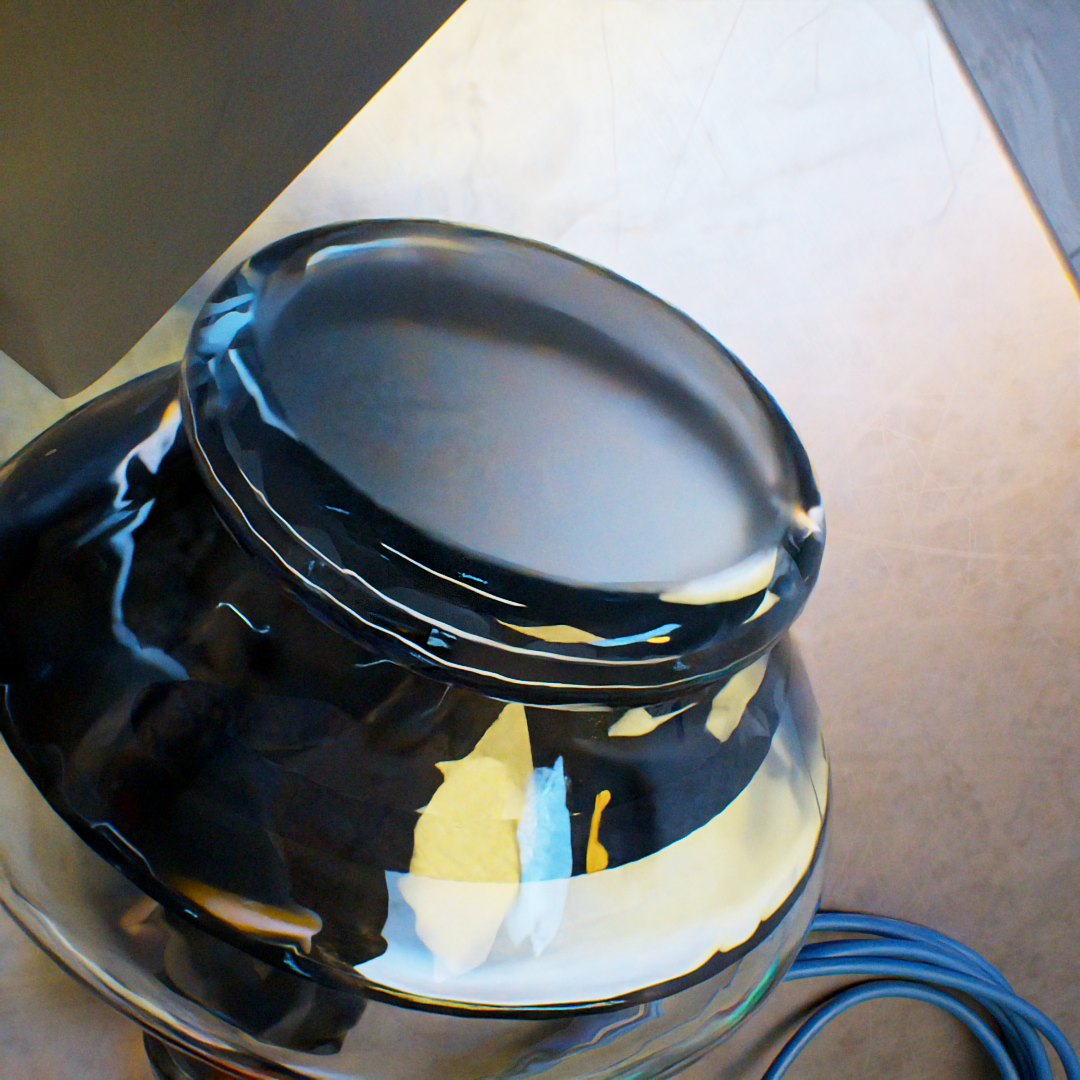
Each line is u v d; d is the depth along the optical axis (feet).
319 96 0.280
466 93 0.794
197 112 0.232
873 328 0.870
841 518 0.891
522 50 0.795
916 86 0.845
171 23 0.208
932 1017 0.978
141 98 0.212
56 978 0.846
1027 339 0.893
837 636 0.906
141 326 0.288
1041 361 0.897
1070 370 0.903
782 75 0.828
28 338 0.245
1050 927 0.984
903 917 0.958
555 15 0.795
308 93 0.273
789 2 0.820
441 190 0.801
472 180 0.804
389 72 0.310
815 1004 0.957
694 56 0.815
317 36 0.255
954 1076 0.992
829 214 0.850
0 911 0.832
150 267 0.267
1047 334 0.895
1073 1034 1.006
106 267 0.247
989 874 0.965
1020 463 0.909
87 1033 0.857
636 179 0.822
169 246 0.268
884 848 0.944
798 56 0.828
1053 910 0.981
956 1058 0.989
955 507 0.905
